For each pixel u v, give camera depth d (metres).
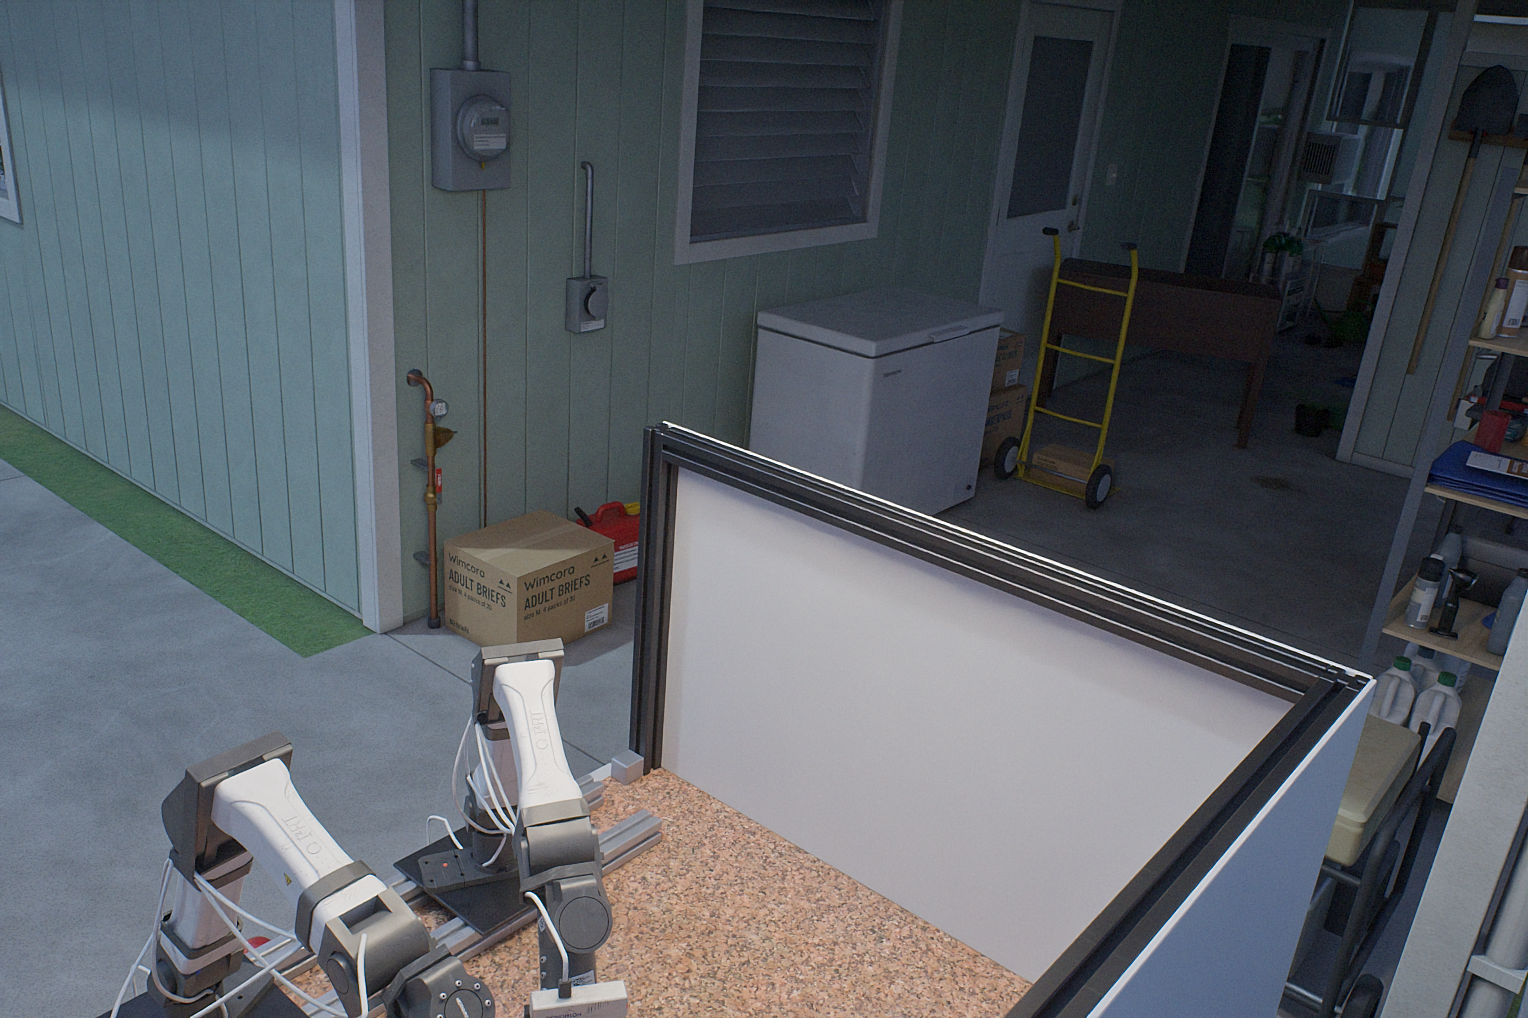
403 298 3.544
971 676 1.591
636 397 4.425
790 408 4.621
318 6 3.273
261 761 1.164
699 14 4.086
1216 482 5.831
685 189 4.281
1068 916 1.584
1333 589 4.769
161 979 1.316
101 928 2.582
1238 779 1.070
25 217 4.796
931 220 5.584
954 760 1.642
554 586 3.744
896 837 1.743
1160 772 1.449
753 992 1.592
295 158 3.513
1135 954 0.854
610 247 4.109
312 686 3.519
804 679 1.784
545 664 1.401
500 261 3.773
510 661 1.461
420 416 3.715
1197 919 0.938
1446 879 1.976
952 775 1.651
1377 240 9.163
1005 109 5.793
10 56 4.536
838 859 1.828
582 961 1.244
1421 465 3.095
